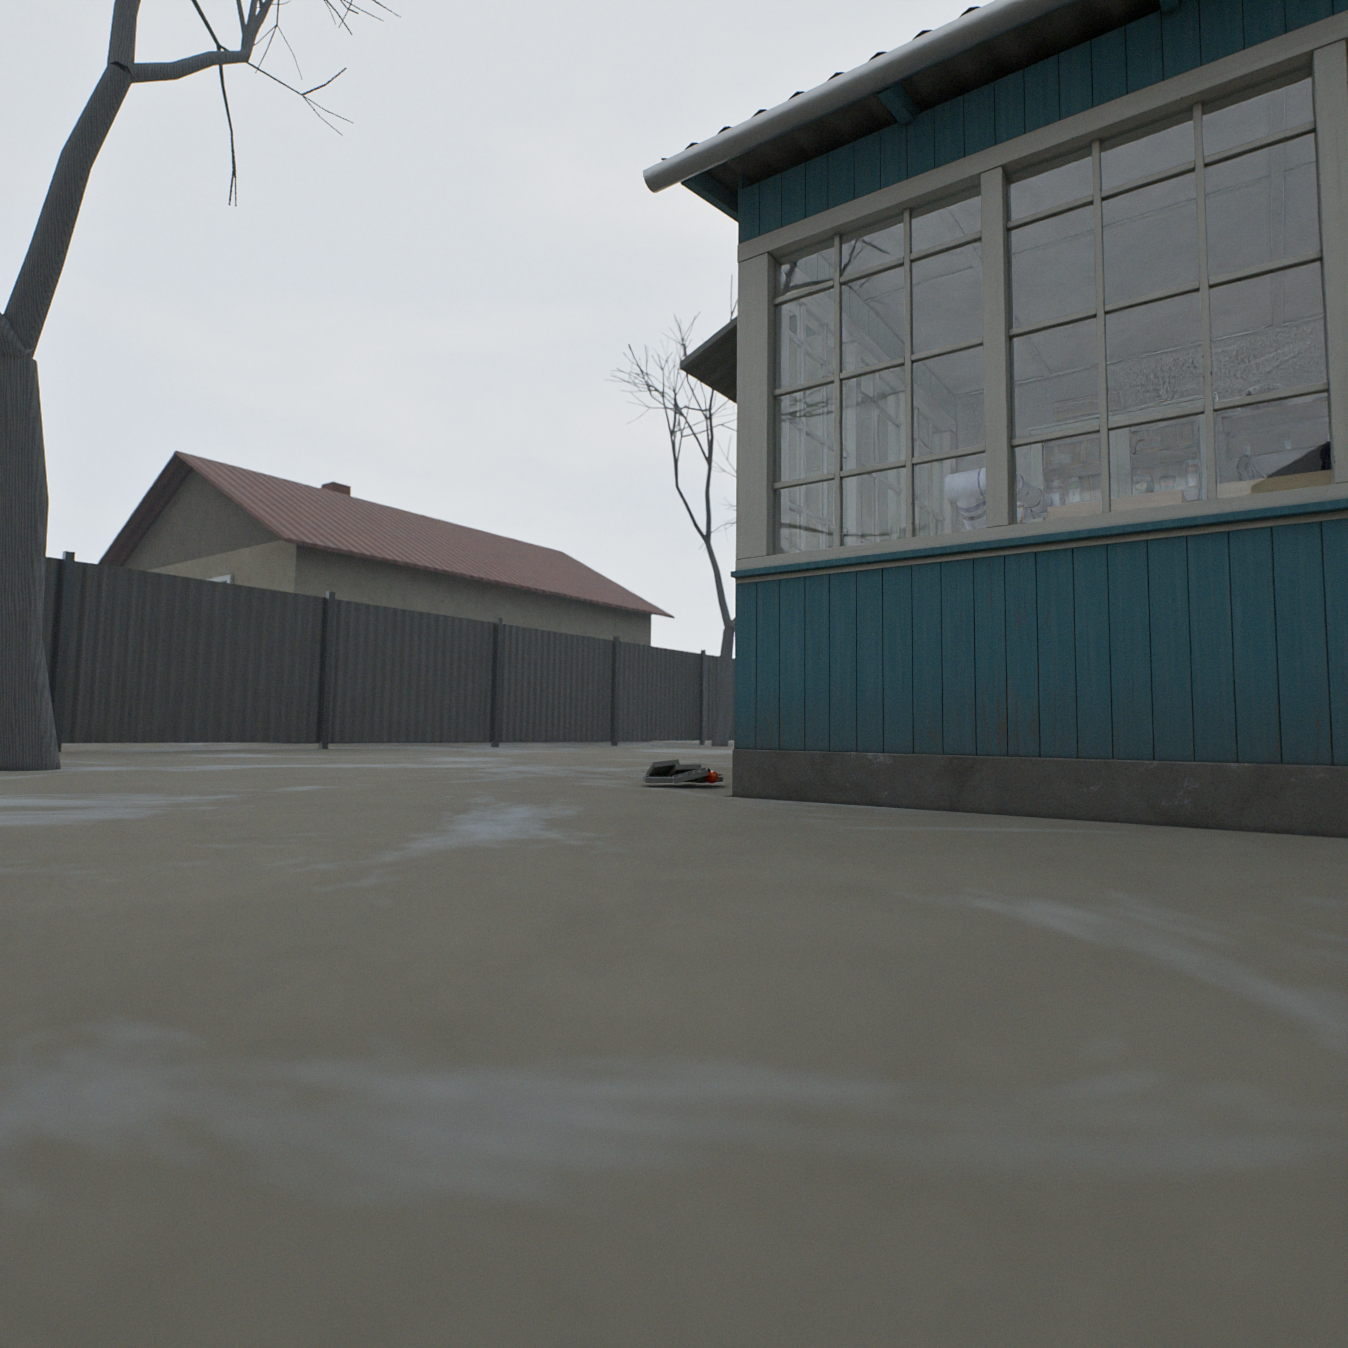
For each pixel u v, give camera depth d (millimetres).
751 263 3314
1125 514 2466
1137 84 2532
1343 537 2164
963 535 2742
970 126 2829
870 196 3024
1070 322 2652
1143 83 2523
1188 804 2311
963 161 2830
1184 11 2471
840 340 3118
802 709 3040
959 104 2858
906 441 2927
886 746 2844
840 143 3270
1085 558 2522
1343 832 2112
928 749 2758
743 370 3299
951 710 2723
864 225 3094
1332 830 2125
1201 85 2427
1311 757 2171
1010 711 2616
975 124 2820
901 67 2649
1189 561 2362
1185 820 2312
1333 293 2214
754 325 3284
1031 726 2577
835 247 3148
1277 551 2245
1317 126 2262
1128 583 2449
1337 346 2201
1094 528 2481
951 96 3011
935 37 2564
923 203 2961
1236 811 2246
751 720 3162
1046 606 2577
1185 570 2366
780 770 3060
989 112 2795
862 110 3066
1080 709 2500
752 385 3269
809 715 3022
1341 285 2205
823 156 3157
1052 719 2544
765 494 3198
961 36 2534
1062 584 2555
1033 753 2568
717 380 6389
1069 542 2551
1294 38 2303
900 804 2788
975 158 2806
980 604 2695
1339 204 2220
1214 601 2320
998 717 2636
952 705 2723
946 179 2861
